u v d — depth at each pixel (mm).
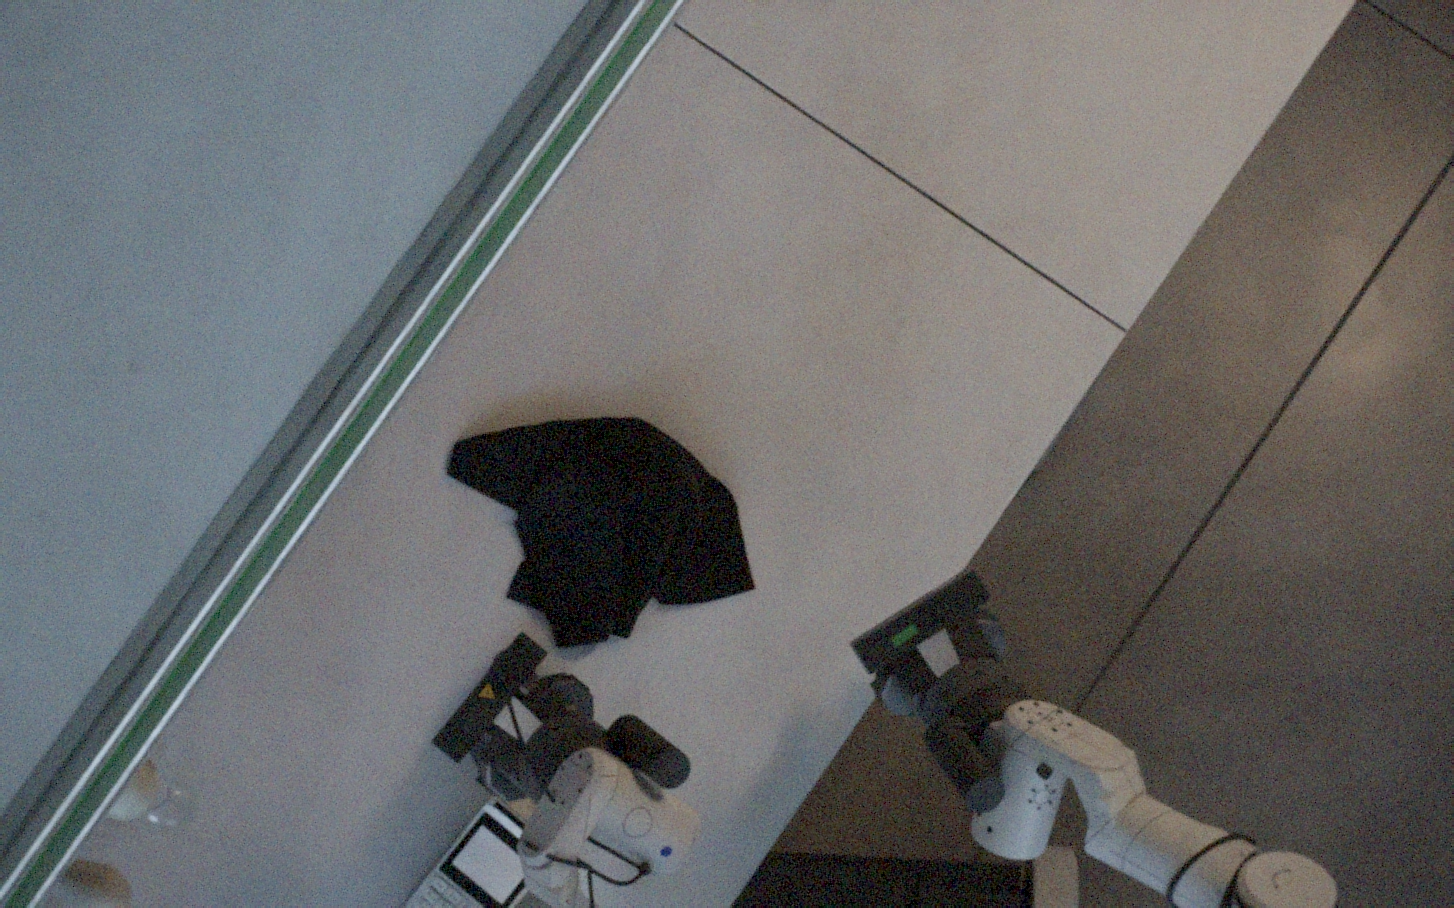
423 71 2366
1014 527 4112
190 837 3319
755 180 3405
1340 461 4120
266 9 2372
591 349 3383
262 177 2356
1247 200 4165
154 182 2356
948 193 3402
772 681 3337
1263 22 3424
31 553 2321
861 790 4070
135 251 2349
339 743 3331
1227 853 2941
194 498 2326
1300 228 4160
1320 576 4102
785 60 3422
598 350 3382
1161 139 3409
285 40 2369
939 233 3397
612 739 3094
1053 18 3426
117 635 2313
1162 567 4104
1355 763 4071
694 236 3398
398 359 2440
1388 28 4193
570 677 3218
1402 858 4056
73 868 3136
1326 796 4066
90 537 2323
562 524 3341
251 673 3341
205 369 2338
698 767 3326
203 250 2349
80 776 2300
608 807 3015
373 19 2371
